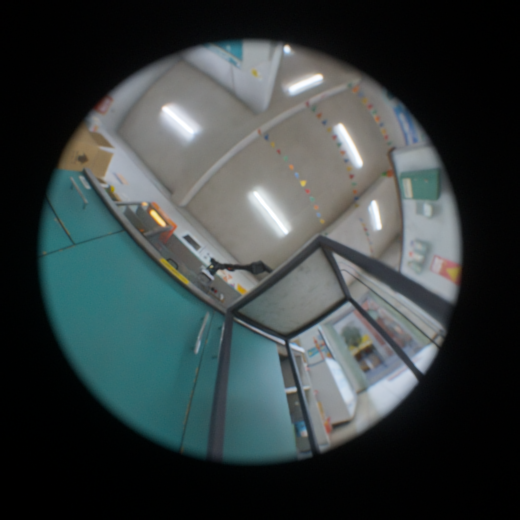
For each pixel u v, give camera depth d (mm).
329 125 1526
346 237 2670
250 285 2406
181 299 376
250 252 2720
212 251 2050
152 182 1606
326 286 411
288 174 2055
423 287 58
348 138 1612
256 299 412
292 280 385
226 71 763
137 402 79
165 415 91
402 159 376
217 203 2246
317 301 444
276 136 1715
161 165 1786
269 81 701
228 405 191
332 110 1339
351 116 1333
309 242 335
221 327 407
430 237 430
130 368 118
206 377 230
